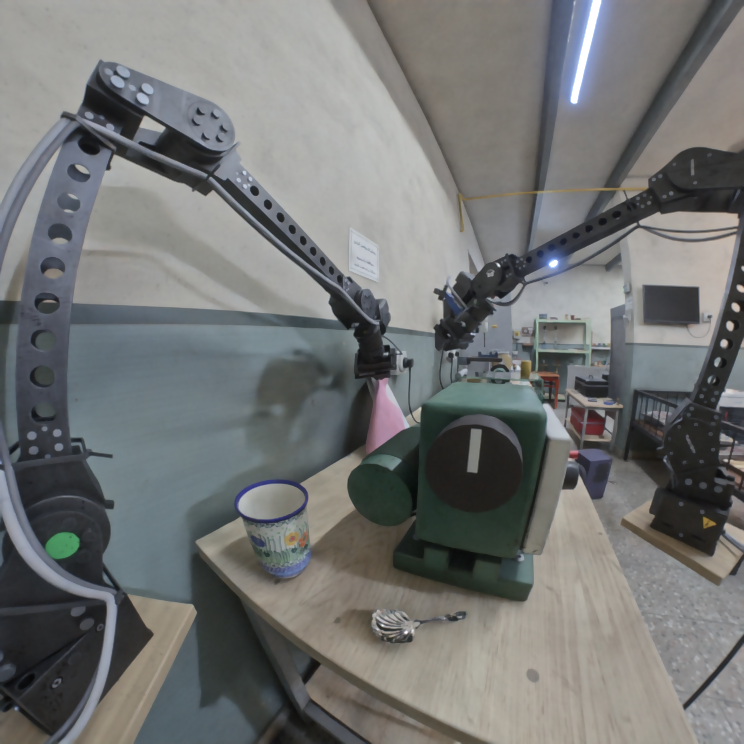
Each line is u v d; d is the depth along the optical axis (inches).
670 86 24.79
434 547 9.53
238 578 9.35
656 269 61.19
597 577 7.93
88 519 4.02
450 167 79.60
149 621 5.48
